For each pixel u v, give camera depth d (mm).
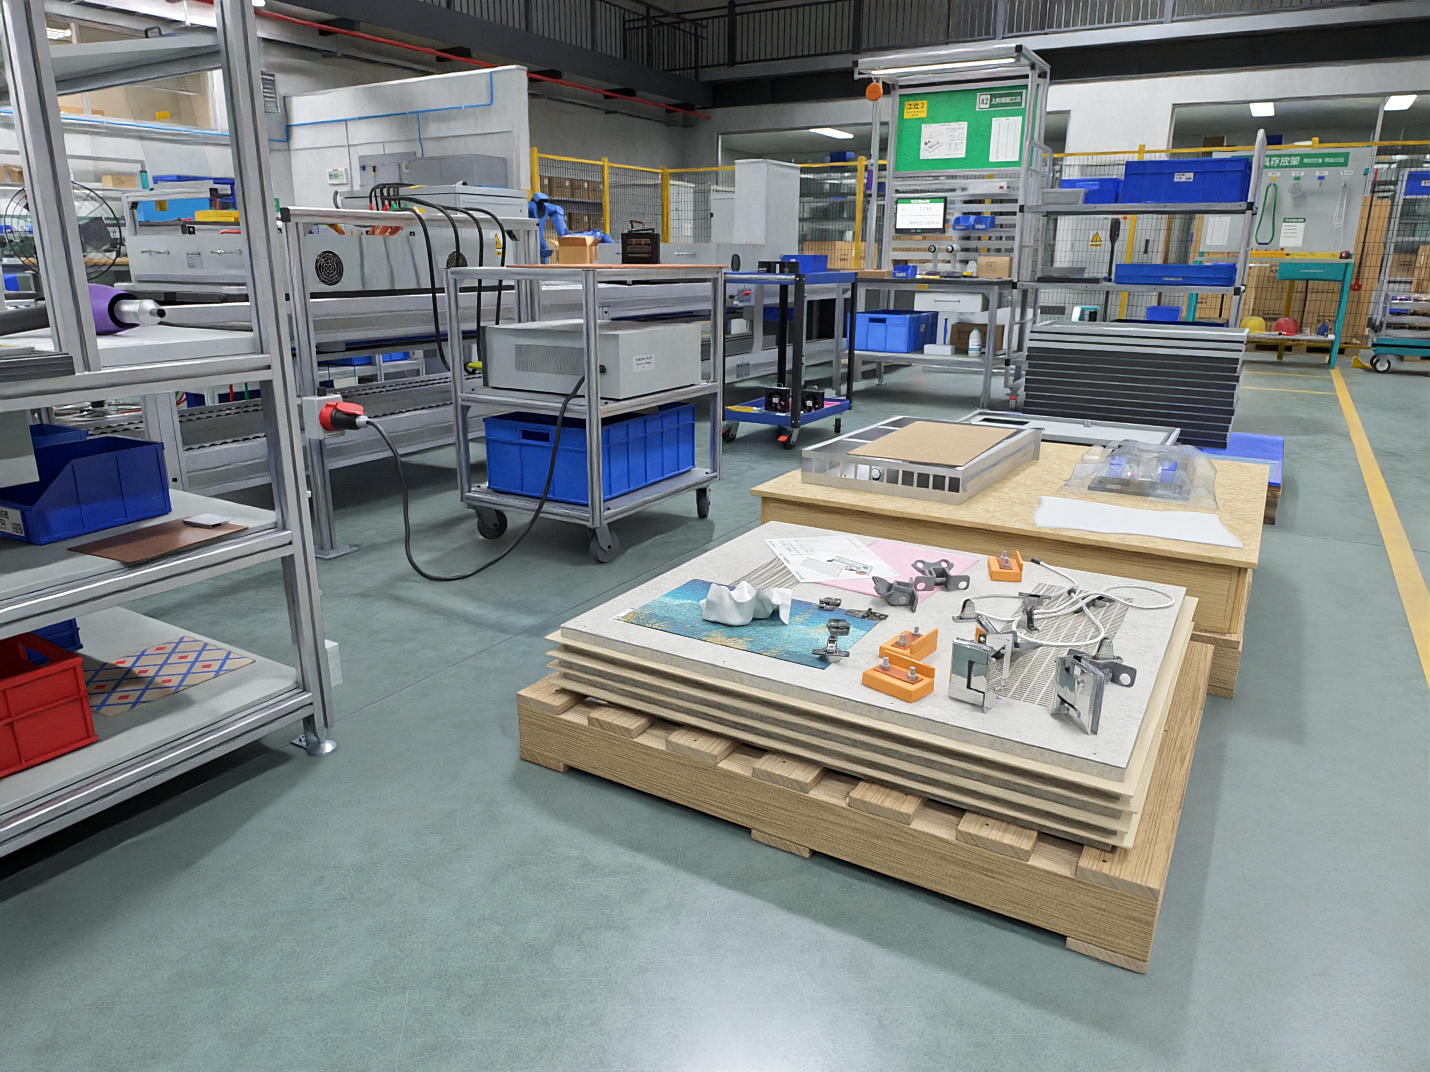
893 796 1363
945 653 1544
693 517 3292
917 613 1716
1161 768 1439
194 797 1580
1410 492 3716
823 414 4613
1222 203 4808
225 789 1605
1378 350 7633
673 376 2916
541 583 2625
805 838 1425
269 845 1454
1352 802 1583
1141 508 2269
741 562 1995
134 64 1519
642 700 1595
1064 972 1204
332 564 2773
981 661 1342
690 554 2887
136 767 1426
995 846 1264
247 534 1565
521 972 1201
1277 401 6086
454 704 1917
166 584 1416
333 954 1228
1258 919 1301
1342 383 7013
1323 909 1320
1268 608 2467
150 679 1689
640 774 1570
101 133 9222
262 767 1675
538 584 2617
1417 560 2869
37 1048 1072
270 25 10532
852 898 1344
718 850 1452
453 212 5363
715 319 3099
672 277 2819
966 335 6041
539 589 2578
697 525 3196
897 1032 1110
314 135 10701
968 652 1352
